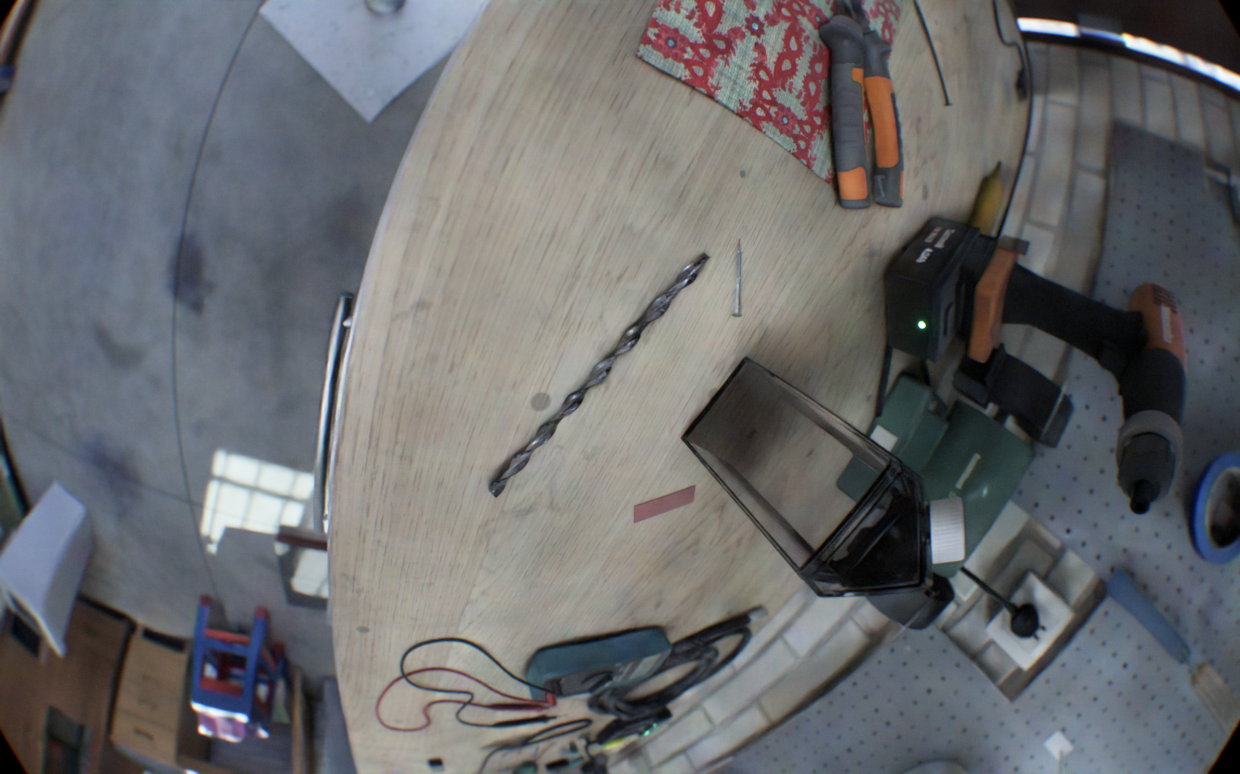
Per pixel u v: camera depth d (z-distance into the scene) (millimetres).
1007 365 243
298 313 802
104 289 453
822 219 227
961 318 245
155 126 387
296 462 950
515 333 185
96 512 570
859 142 178
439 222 149
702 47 150
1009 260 201
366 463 181
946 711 271
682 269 204
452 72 122
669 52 147
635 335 204
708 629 444
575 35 131
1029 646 214
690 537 321
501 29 119
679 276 203
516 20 119
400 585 225
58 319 350
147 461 681
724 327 233
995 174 280
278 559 991
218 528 888
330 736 1111
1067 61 213
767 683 526
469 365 183
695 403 251
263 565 1020
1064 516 243
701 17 142
